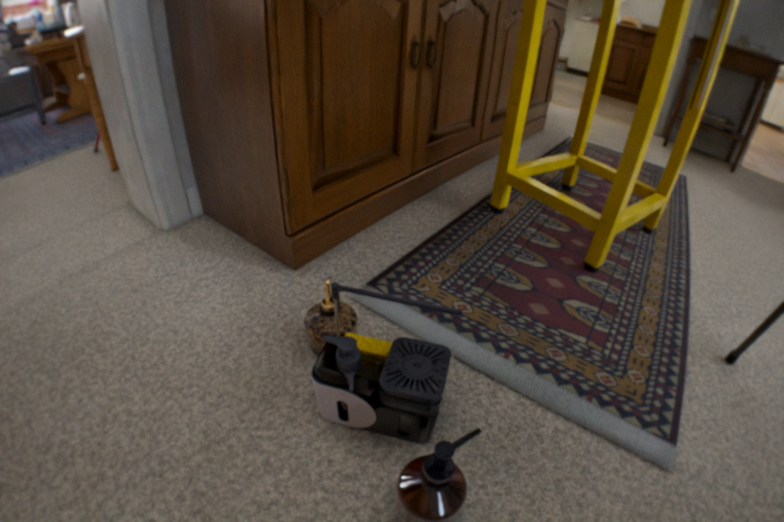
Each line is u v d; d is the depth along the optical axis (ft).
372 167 2.941
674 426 1.732
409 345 1.709
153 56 2.318
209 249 2.863
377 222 3.315
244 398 1.822
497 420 1.814
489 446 1.695
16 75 5.662
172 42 2.349
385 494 1.489
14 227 3.029
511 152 3.132
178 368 1.923
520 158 4.983
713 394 1.917
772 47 5.200
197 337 2.122
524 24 2.520
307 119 2.202
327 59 2.095
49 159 4.647
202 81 2.327
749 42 5.443
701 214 4.121
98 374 1.808
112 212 3.310
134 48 2.179
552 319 2.404
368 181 2.959
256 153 2.310
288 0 1.688
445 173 3.989
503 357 2.153
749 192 5.220
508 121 3.020
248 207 2.705
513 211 3.610
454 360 2.125
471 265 2.840
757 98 5.810
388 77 2.609
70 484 1.295
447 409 1.860
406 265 2.794
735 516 1.311
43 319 2.081
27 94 8.366
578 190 4.204
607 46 3.137
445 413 1.841
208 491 1.409
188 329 2.166
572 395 1.939
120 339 2.037
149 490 1.362
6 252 2.669
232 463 1.532
